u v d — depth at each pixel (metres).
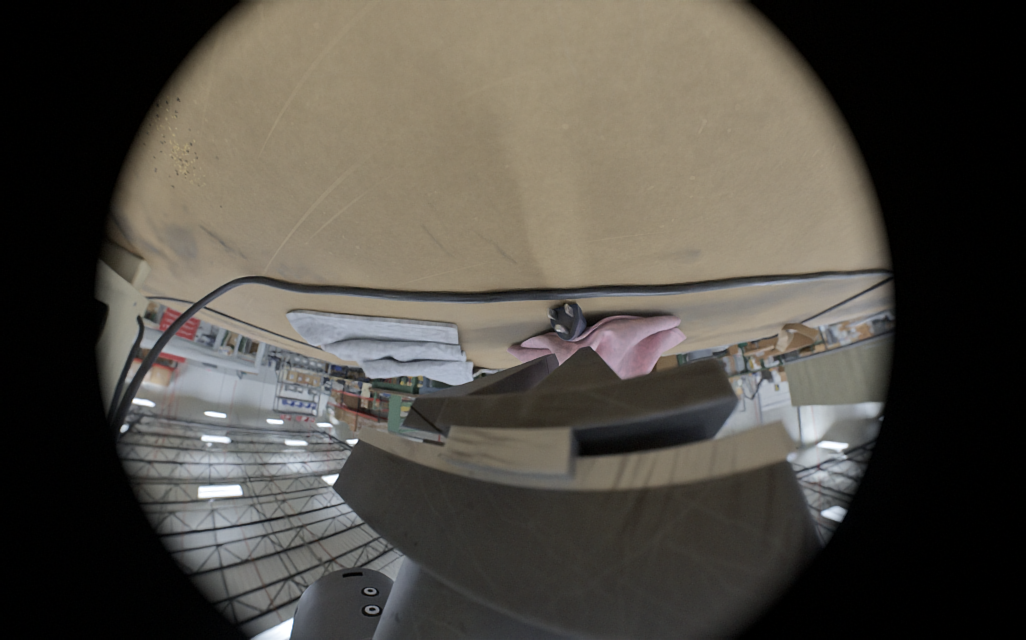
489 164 0.059
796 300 0.106
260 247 0.083
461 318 0.189
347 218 0.076
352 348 0.227
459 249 0.101
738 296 0.118
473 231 0.089
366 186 0.063
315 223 0.076
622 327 0.154
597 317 0.177
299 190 0.057
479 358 0.370
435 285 0.135
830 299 0.086
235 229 0.065
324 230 0.081
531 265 0.112
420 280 0.129
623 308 0.157
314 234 0.082
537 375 0.095
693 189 0.052
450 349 0.250
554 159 0.055
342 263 0.108
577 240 0.091
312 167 0.050
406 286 0.136
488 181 0.065
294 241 0.085
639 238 0.083
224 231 0.064
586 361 0.063
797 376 1.286
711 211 0.058
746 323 0.179
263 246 0.083
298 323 0.186
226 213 0.054
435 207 0.076
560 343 0.181
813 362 1.041
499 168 0.060
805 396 1.101
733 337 0.246
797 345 1.102
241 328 0.316
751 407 4.819
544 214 0.078
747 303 0.128
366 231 0.086
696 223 0.066
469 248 0.100
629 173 0.055
